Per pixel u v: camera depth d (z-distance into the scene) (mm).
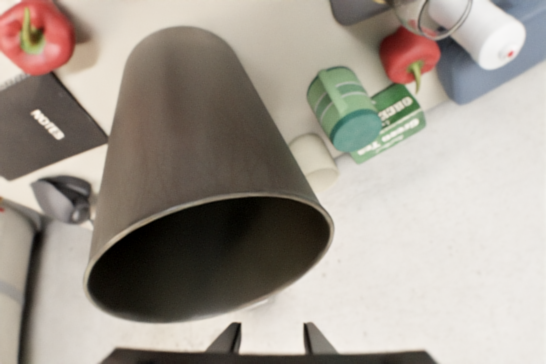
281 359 86
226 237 403
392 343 475
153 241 375
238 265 383
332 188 643
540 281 401
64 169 500
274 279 344
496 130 519
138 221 160
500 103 533
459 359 418
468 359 412
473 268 458
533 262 416
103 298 263
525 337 384
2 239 895
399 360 79
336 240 593
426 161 566
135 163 198
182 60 278
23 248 996
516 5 361
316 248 276
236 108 230
